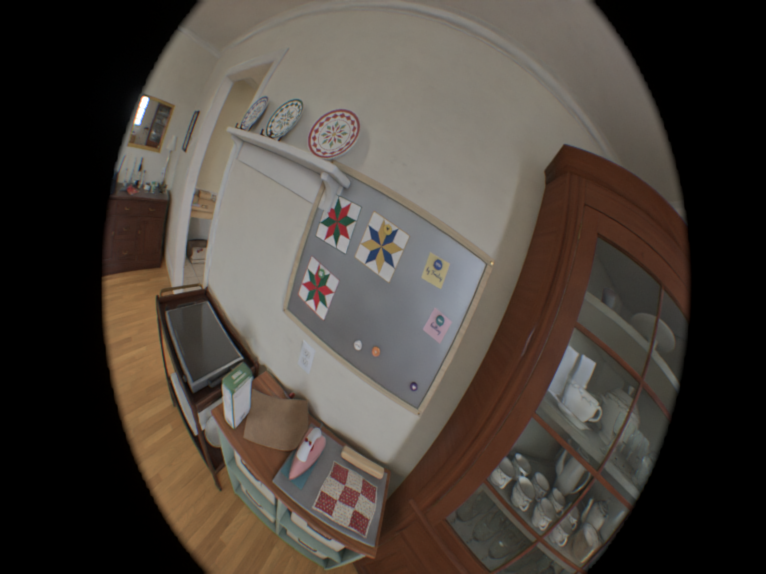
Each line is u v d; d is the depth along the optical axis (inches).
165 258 41.77
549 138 19.91
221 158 72.78
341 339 26.40
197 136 32.64
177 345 14.48
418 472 23.50
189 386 13.85
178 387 18.66
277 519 15.75
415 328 24.74
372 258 24.83
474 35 19.49
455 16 18.28
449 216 23.74
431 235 23.59
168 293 36.69
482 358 24.40
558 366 12.87
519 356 16.37
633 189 5.88
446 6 17.23
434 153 23.32
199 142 32.90
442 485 18.03
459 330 23.71
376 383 25.93
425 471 21.85
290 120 23.58
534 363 14.89
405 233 23.99
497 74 20.25
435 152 23.28
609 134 12.62
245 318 30.38
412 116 23.25
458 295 23.64
